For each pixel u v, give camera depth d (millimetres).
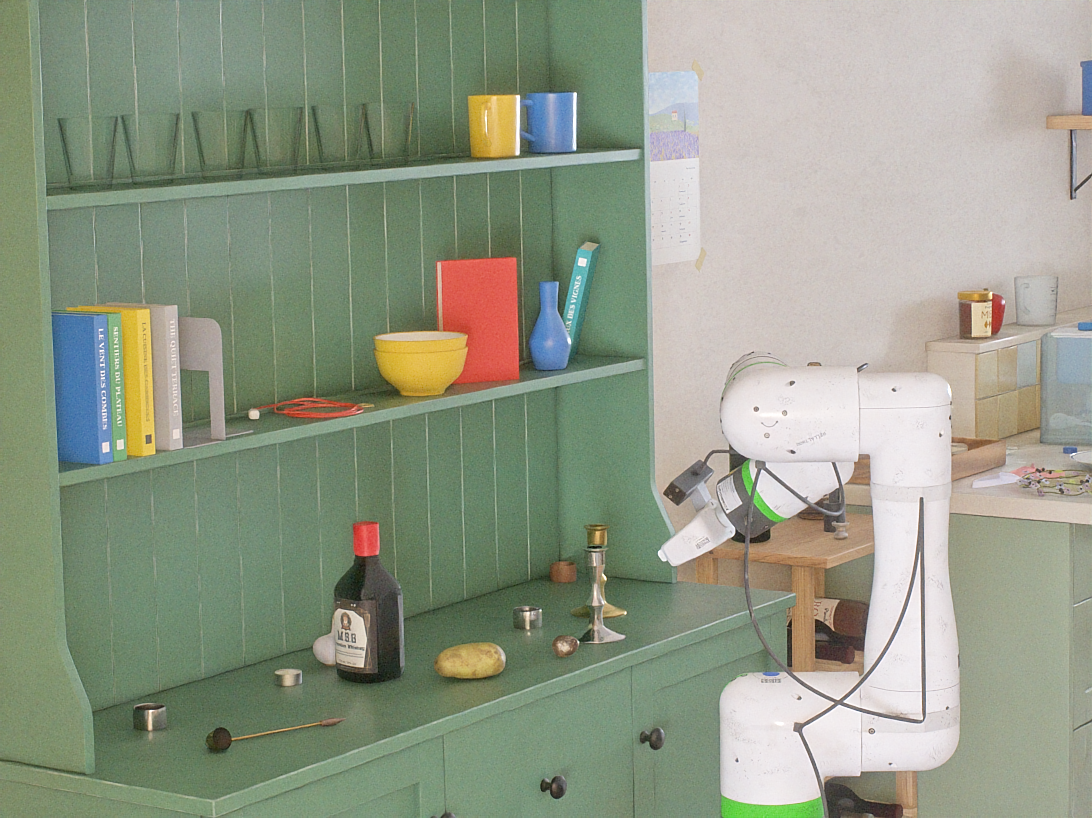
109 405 3555
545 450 4706
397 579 4378
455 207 4455
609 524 4696
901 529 3555
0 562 3524
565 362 4473
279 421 3923
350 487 4266
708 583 5100
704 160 5143
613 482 4681
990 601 5292
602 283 4647
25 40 3394
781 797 3589
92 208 3762
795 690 3598
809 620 4991
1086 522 5161
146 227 3853
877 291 5746
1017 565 5251
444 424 4461
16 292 3452
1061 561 5199
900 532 3557
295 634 4174
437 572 4466
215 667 4024
